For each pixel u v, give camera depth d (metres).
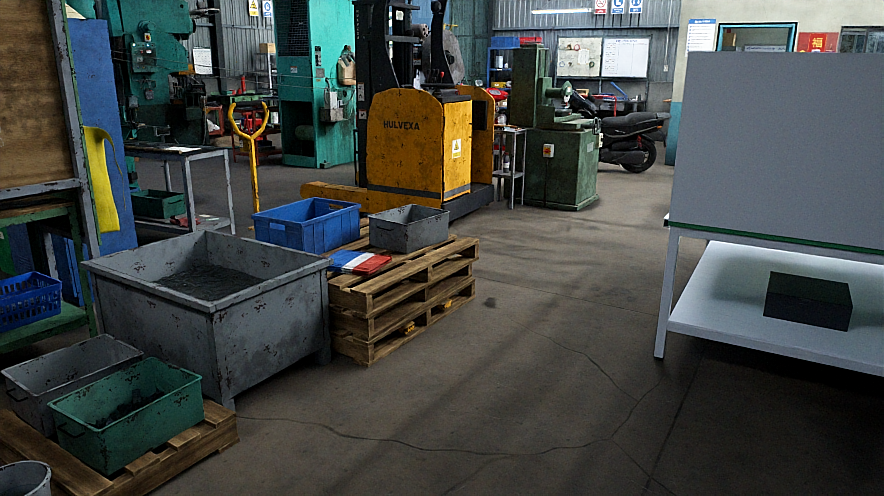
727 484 2.114
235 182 7.387
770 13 7.753
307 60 8.010
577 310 3.626
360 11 5.349
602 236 5.195
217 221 4.729
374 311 2.881
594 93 11.986
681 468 2.201
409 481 2.126
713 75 2.549
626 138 8.013
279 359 2.667
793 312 2.903
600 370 2.914
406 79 6.035
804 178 2.466
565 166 6.049
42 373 2.349
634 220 5.740
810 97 2.384
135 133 5.537
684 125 2.660
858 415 2.533
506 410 2.572
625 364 2.974
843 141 2.362
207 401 2.372
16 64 2.514
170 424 2.117
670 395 2.694
